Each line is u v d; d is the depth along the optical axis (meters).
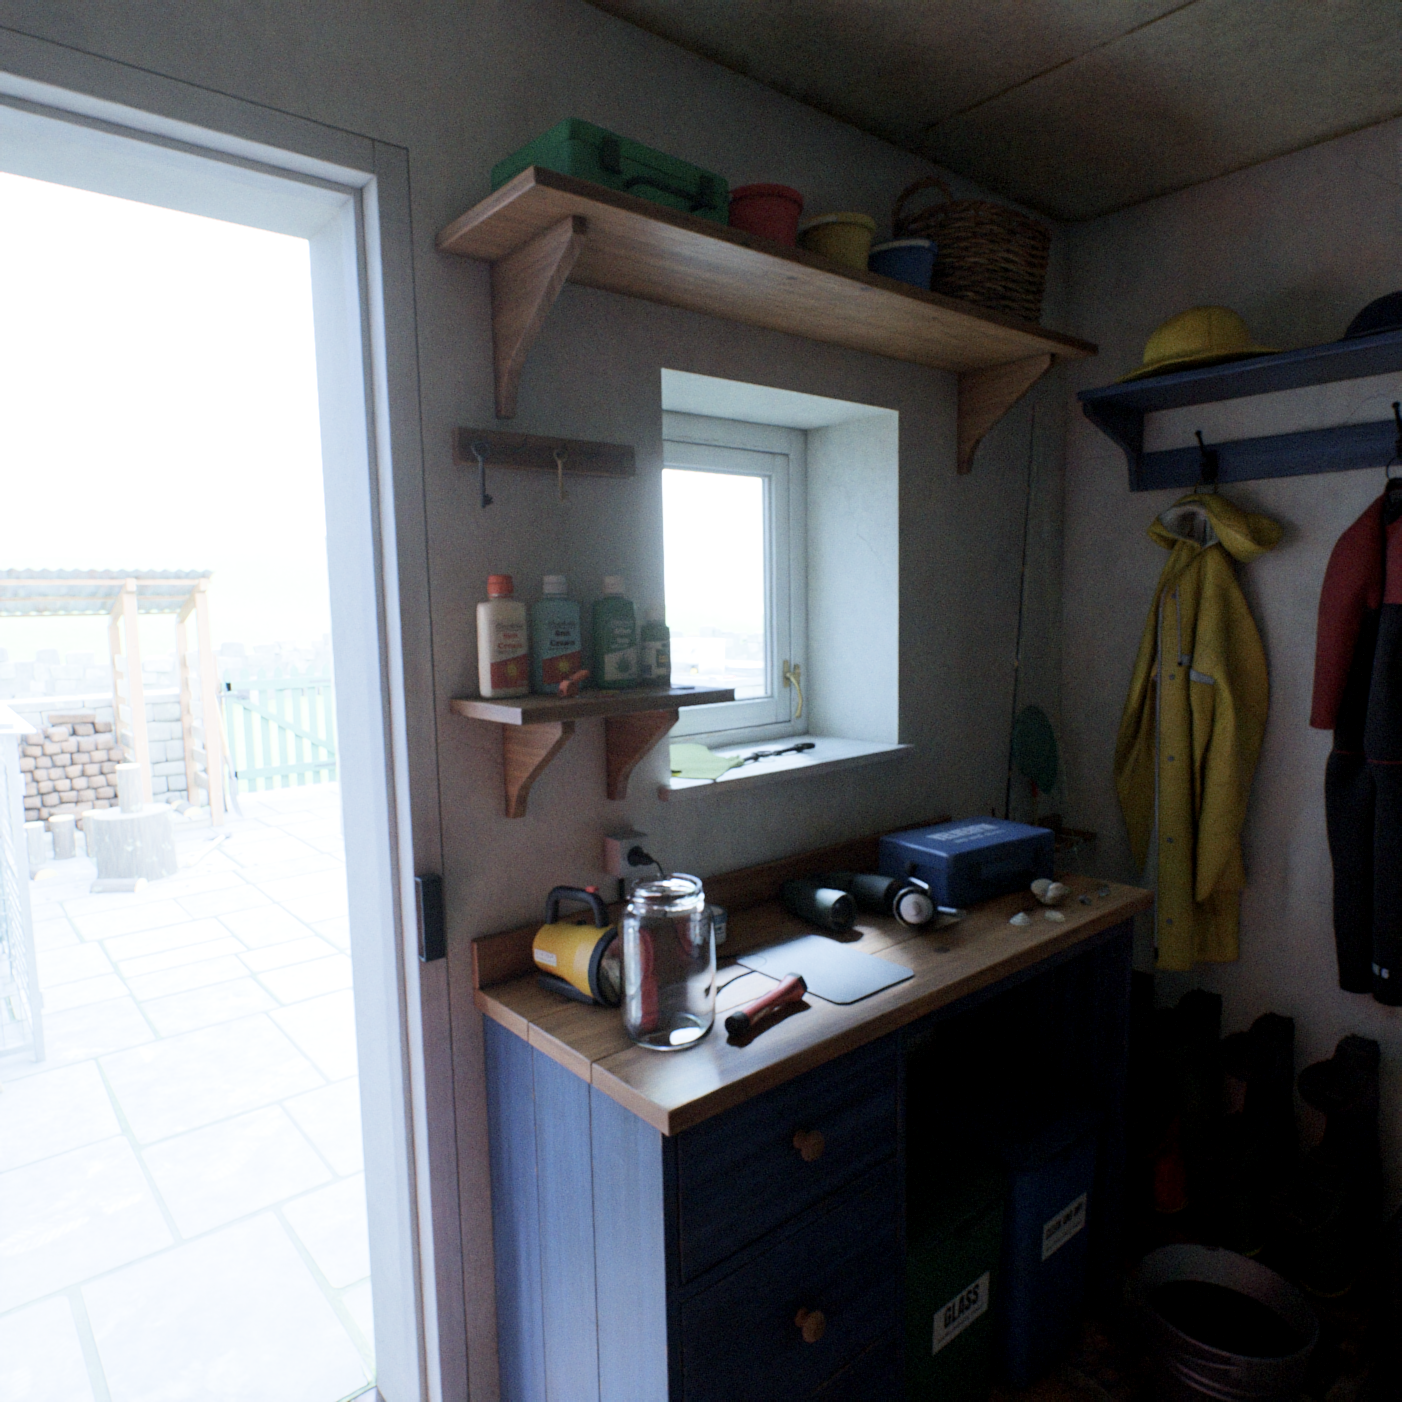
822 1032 1.205
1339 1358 1.744
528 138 1.342
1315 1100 1.758
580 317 1.416
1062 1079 1.893
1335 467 1.875
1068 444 2.313
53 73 0.990
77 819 5.859
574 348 1.413
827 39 1.488
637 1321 1.130
